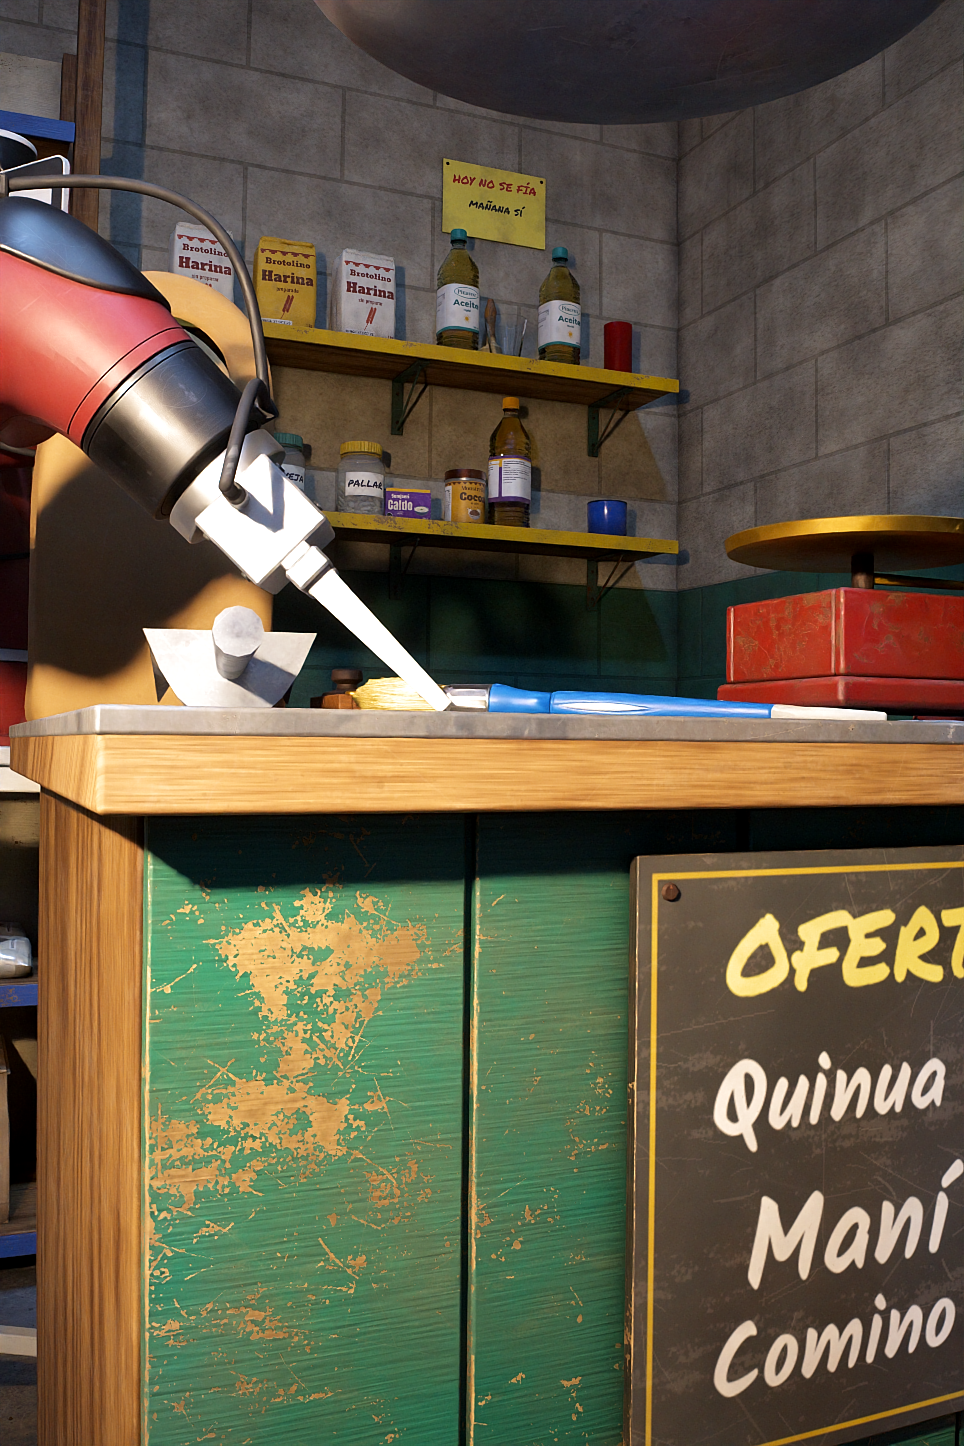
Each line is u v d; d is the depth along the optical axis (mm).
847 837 551
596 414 2772
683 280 2848
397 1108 472
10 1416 1539
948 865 563
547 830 497
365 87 2583
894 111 2201
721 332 2702
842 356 2329
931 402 2112
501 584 2680
